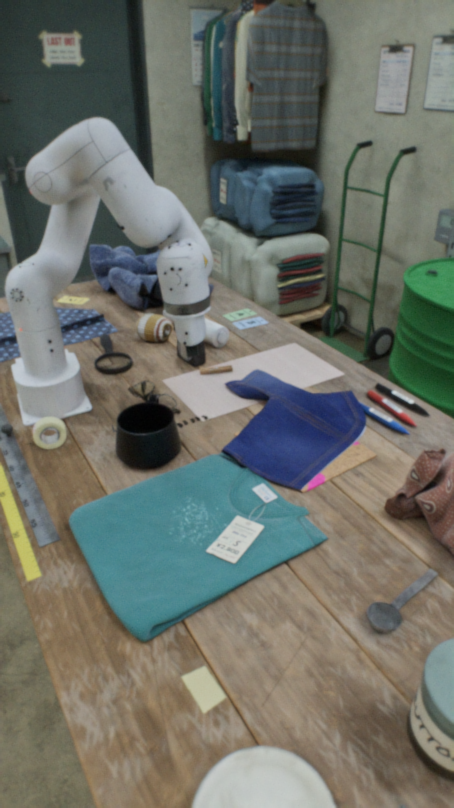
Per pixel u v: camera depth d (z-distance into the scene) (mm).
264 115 2813
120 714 529
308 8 2641
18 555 711
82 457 895
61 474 857
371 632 610
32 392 958
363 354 3101
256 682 560
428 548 718
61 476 853
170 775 480
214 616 631
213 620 626
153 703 540
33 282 877
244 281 3244
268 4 2570
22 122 2950
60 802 1187
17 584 1732
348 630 613
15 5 2661
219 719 526
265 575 683
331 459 877
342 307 3310
